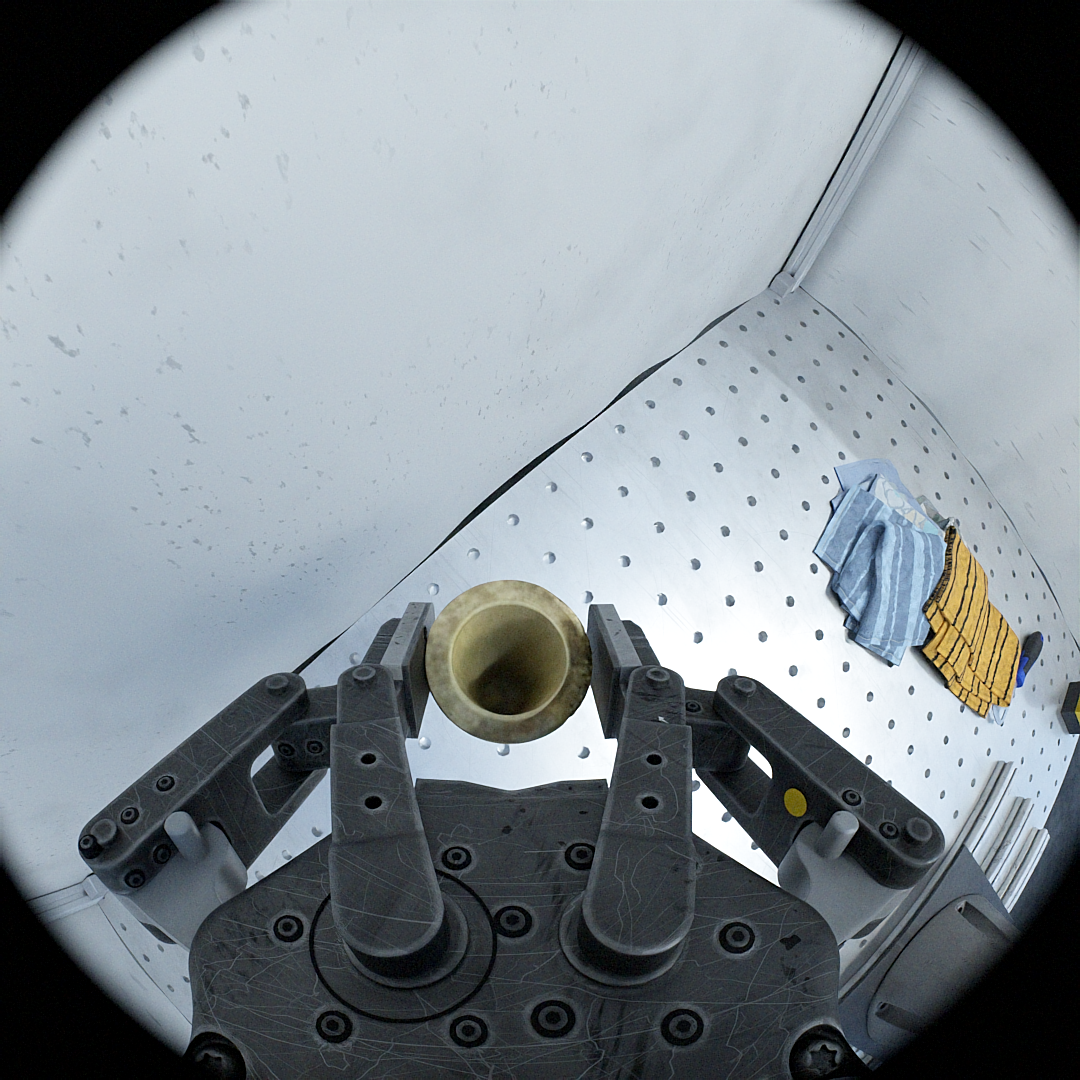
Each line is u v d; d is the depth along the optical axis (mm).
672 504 457
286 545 241
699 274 375
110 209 59
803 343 533
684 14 105
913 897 323
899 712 395
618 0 91
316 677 400
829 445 486
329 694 89
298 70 67
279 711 74
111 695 193
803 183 343
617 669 99
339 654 407
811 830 57
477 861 50
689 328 474
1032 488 408
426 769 380
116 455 113
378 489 279
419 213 144
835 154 319
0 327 52
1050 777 349
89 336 79
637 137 172
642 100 149
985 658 395
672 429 482
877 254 428
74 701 165
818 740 69
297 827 355
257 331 131
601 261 255
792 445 487
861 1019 244
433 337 214
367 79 83
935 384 482
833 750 66
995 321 337
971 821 340
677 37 117
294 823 356
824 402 505
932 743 382
